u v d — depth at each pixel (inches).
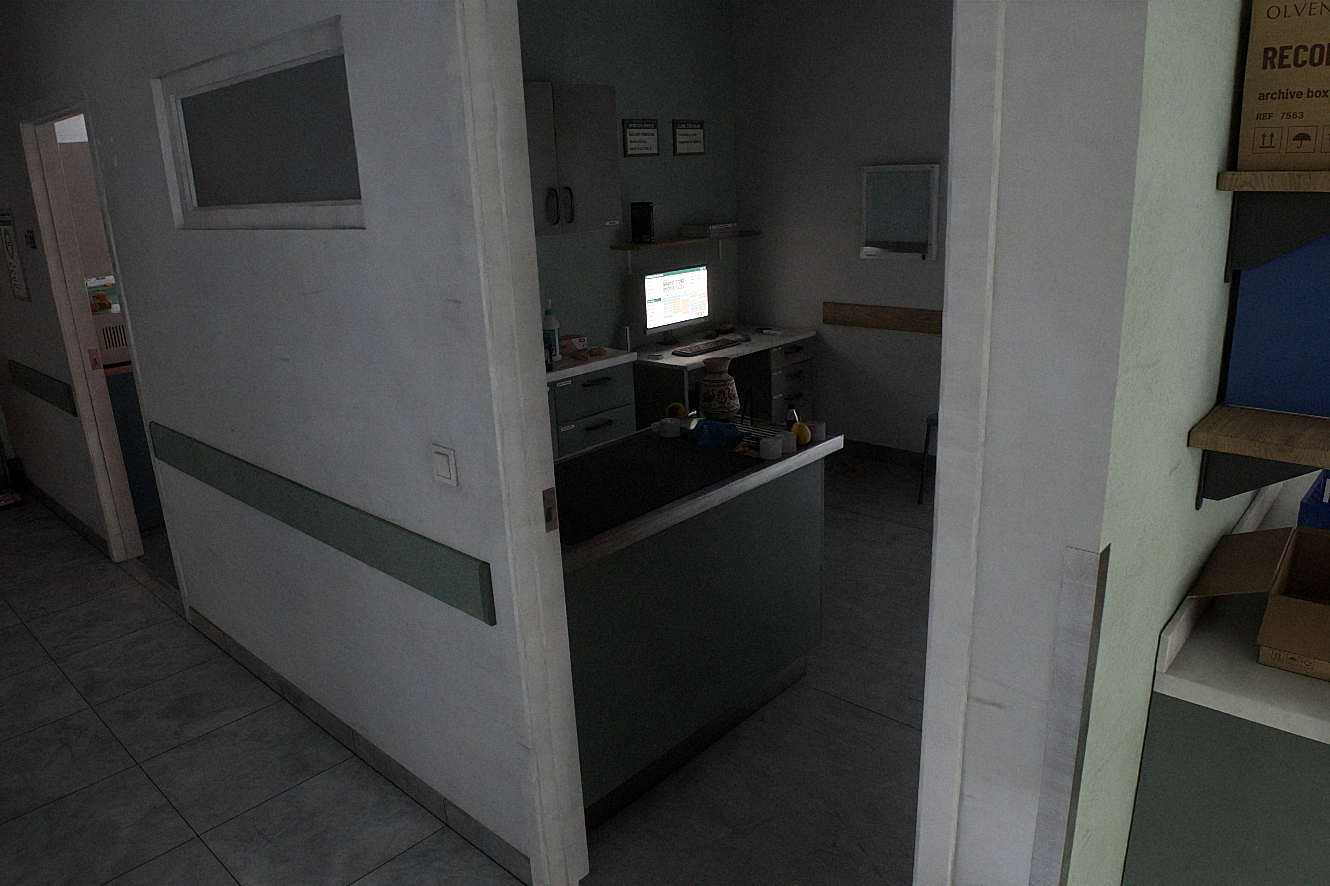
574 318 189.21
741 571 106.55
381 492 90.03
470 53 64.97
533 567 78.01
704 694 105.16
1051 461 43.19
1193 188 45.25
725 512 102.26
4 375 207.47
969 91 41.02
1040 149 39.98
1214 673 56.56
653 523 91.23
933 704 50.68
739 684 110.29
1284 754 53.01
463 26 64.37
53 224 155.00
